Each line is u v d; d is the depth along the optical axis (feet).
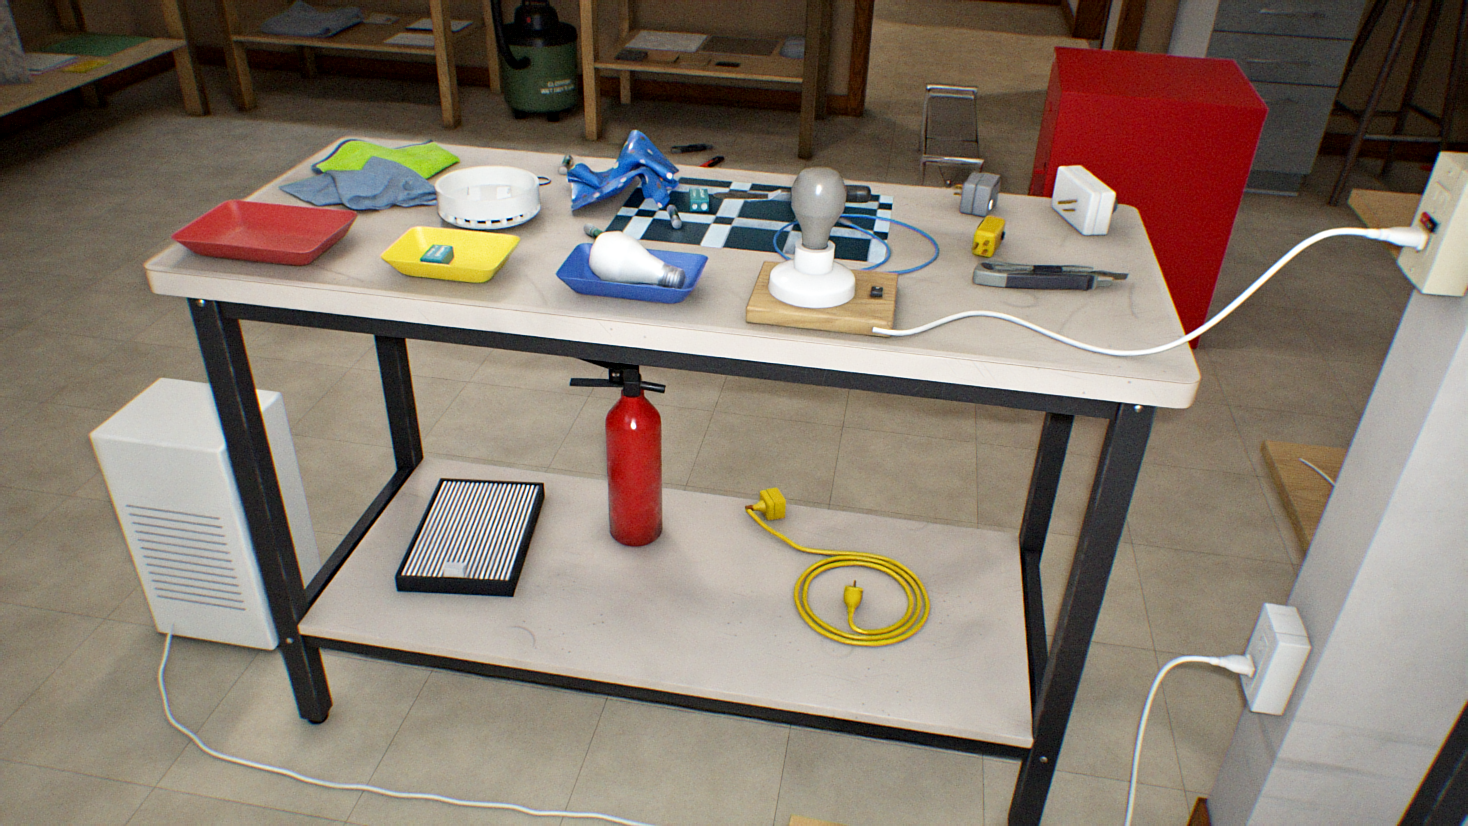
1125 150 8.643
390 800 5.214
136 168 12.447
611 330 3.892
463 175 4.711
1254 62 11.861
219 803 5.172
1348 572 3.827
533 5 14.040
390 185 4.734
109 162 12.591
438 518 5.783
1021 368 3.679
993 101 15.758
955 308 4.020
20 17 13.292
